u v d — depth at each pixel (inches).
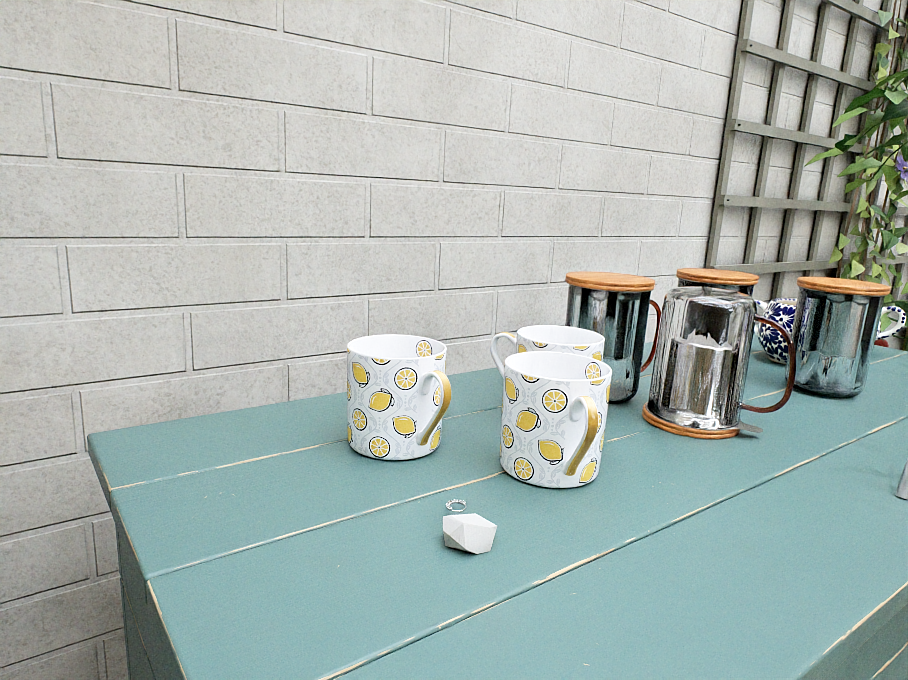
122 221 24.99
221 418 22.09
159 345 26.84
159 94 24.80
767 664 11.51
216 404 28.88
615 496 17.75
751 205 50.51
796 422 24.67
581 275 25.76
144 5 23.86
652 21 40.58
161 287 26.38
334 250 30.73
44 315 24.10
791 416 25.35
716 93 46.27
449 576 13.67
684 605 13.09
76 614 27.20
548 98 36.77
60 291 24.24
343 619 12.15
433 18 31.21
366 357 18.60
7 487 24.61
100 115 23.78
